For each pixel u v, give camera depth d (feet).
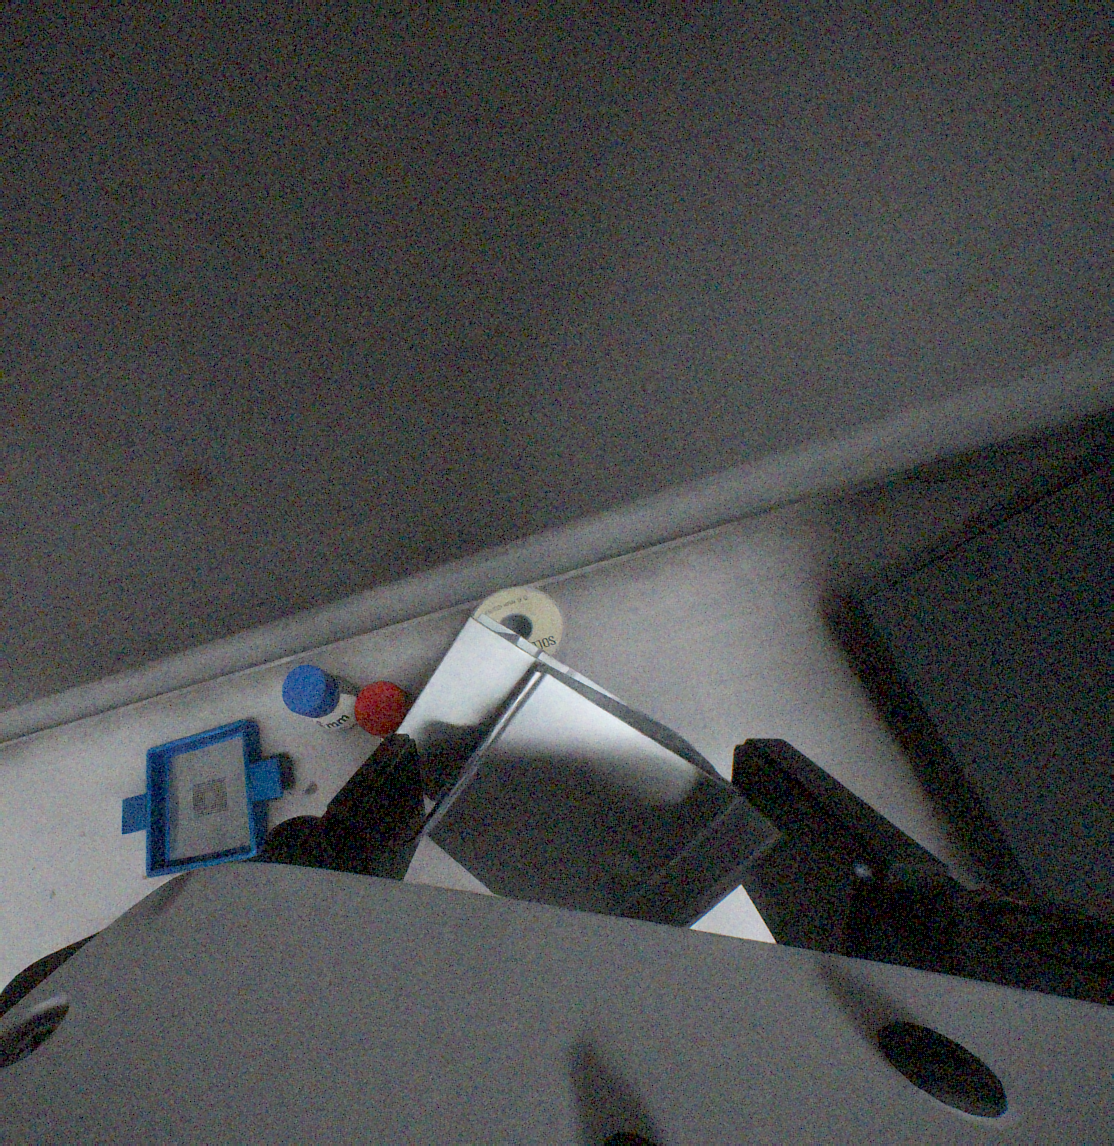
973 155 0.292
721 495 0.623
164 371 0.344
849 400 0.486
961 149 0.288
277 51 0.211
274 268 0.292
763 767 0.241
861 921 0.174
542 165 0.264
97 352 0.324
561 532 0.650
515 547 0.670
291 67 0.216
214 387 0.362
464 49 0.219
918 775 0.524
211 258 0.282
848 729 0.559
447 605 0.829
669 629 0.667
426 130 0.243
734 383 0.440
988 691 0.406
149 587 0.621
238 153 0.240
